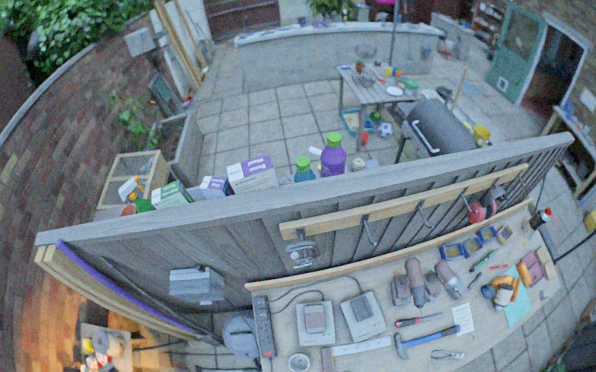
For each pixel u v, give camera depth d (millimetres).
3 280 350
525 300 744
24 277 540
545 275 785
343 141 2795
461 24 3990
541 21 1788
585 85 1428
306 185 558
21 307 423
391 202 591
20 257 554
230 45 5565
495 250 926
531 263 857
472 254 932
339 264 995
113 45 1681
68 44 1036
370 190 542
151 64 2620
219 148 2889
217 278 790
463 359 668
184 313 1586
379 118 3043
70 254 488
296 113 3210
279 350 811
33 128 770
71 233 499
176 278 715
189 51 4230
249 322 1257
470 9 4872
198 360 1406
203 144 2969
